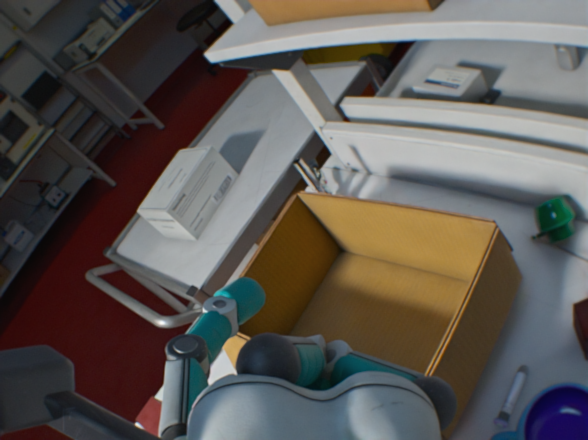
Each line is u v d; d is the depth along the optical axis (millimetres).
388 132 682
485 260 434
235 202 1104
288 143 1108
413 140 647
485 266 435
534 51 708
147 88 4464
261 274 661
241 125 1299
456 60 830
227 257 998
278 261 675
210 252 1057
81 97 3970
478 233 478
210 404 132
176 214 1060
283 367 135
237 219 1062
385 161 744
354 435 121
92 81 4117
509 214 596
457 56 834
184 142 3571
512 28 290
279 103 1244
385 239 629
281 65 708
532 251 548
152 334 2509
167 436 169
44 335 3297
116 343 2670
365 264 708
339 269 734
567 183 485
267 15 526
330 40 454
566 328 472
